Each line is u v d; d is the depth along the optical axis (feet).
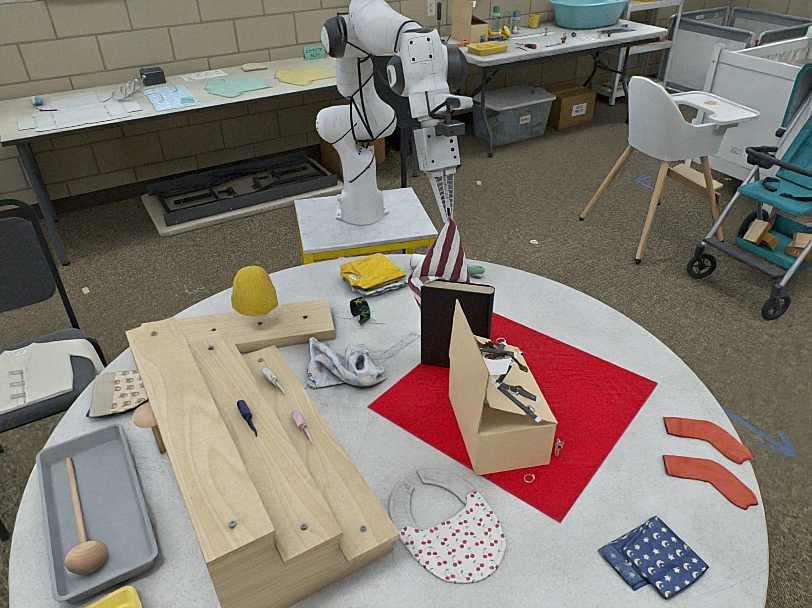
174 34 12.272
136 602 3.308
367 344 5.273
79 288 10.458
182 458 3.195
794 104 9.386
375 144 14.388
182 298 10.179
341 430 4.458
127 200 13.305
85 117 10.357
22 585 3.495
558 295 5.858
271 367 4.579
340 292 5.936
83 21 11.381
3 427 5.881
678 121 9.897
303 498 3.297
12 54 11.067
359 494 3.631
